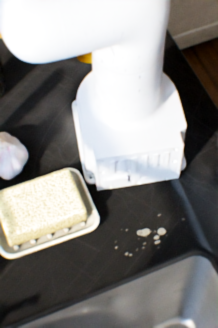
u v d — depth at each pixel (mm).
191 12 1927
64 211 798
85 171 866
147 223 834
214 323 924
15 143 846
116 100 777
